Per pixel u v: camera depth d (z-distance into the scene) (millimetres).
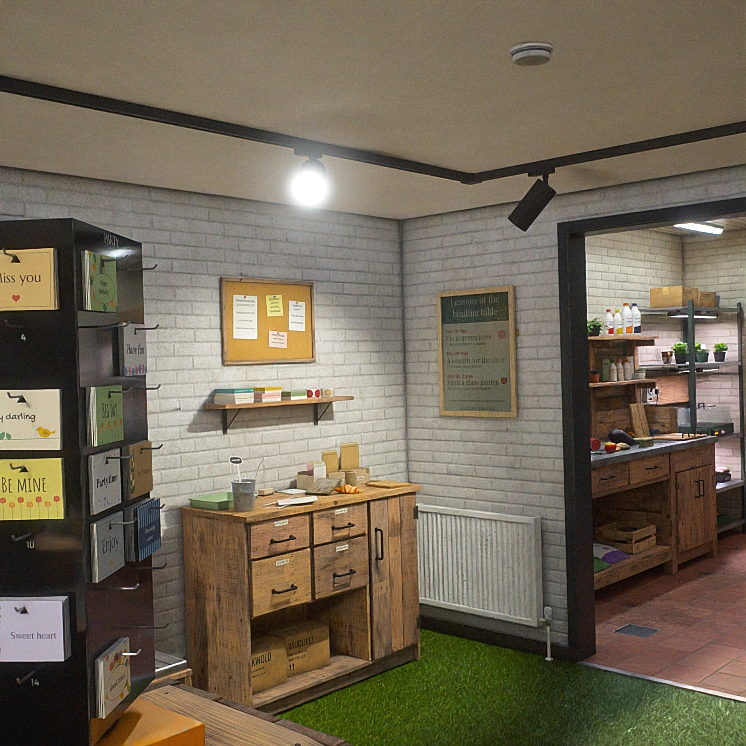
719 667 4537
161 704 1152
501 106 3006
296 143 3336
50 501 887
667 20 2266
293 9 2125
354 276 5121
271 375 4671
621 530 6420
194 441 4325
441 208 5036
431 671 4601
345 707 4152
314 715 4111
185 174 3937
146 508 1027
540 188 3830
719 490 7418
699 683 4332
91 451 919
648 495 6550
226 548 4037
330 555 4298
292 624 4496
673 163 4004
